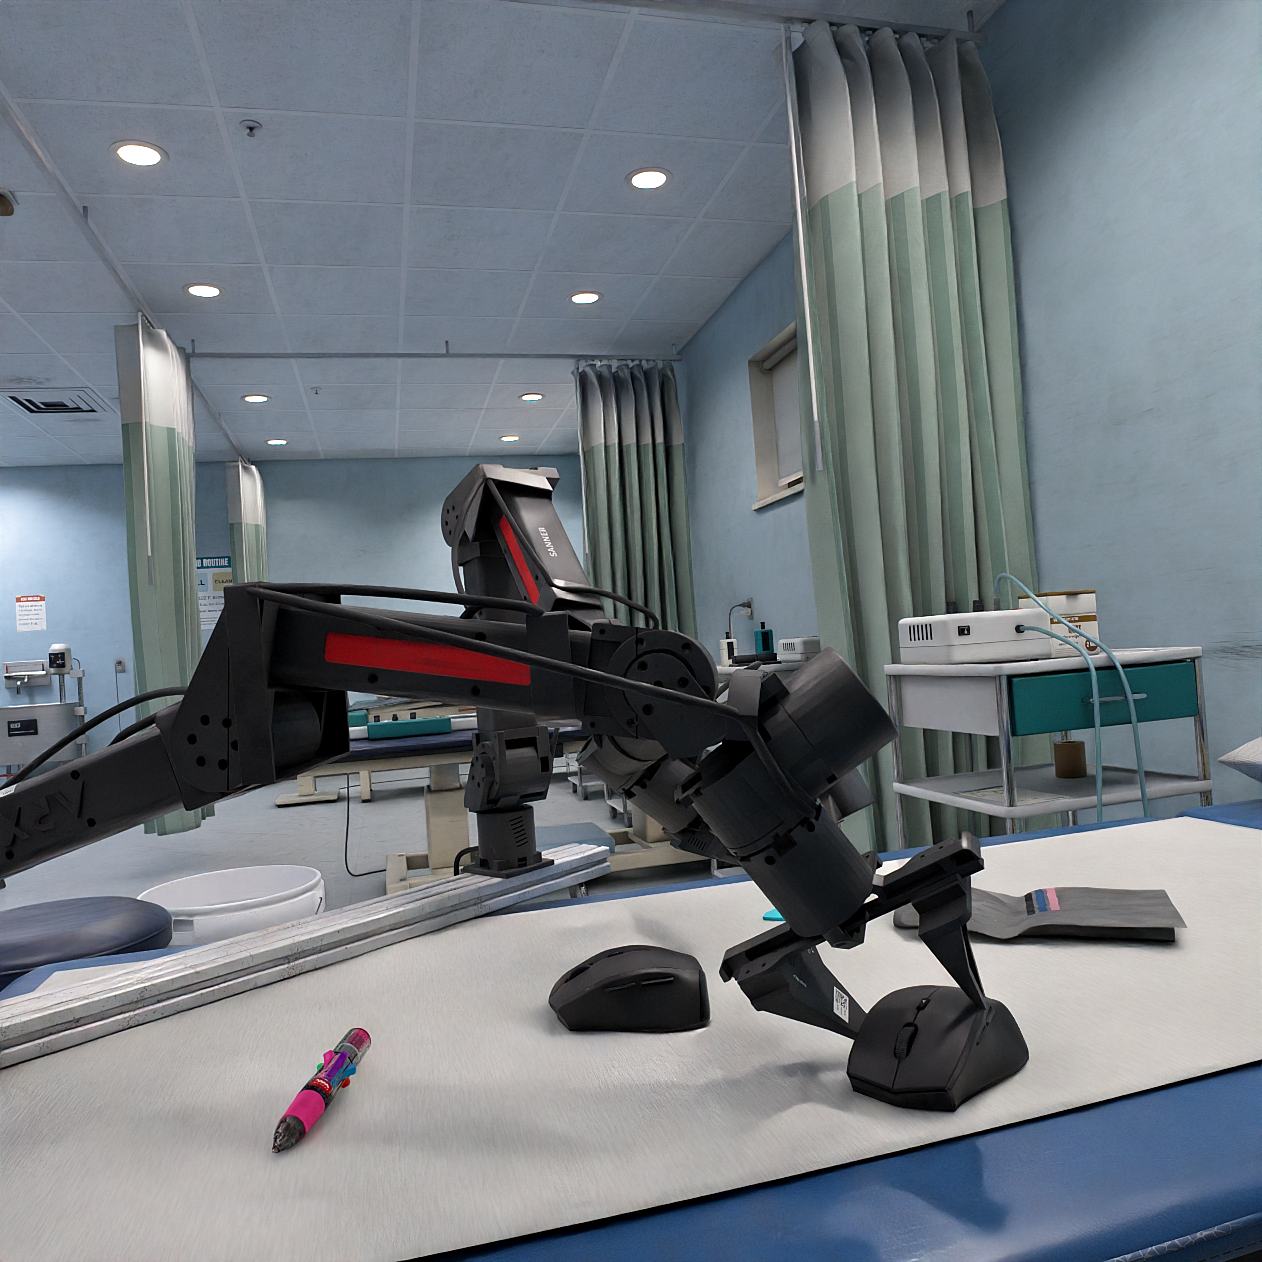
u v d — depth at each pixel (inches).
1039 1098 19.25
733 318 192.82
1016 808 66.30
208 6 97.73
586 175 140.37
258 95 114.18
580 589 34.09
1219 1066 19.88
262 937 31.33
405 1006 27.33
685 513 218.10
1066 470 102.00
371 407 257.62
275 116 118.93
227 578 305.76
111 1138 20.16
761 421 187.07
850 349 98.27
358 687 20.96
